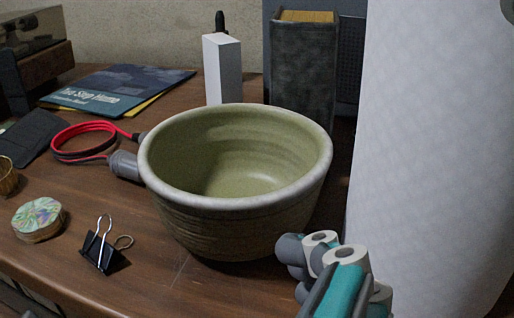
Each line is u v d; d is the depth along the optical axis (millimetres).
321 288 58
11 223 261
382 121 167
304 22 260
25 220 263
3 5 729
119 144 397
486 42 115
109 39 683
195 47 635
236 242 215
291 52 274
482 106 126
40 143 386
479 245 156
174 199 199
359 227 205
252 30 587
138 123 442
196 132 294
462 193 146
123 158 325
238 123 301
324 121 302
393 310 198
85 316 229
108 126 417
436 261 168
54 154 365
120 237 269
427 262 171
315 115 298
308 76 281
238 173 312
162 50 659
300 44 269
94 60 721
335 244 78
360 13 368
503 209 144
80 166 359
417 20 131
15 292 375
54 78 593
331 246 77
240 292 228
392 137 163
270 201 195
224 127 301
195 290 229
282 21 264
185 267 246
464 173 142
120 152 331
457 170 143
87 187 327
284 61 279
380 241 189
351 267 64
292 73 282
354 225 212
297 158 284
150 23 638
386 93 159
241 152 311
